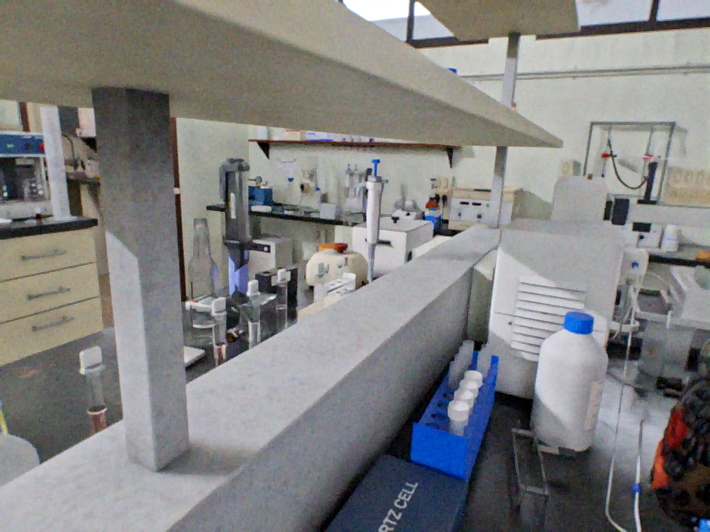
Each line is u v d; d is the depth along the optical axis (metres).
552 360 0.584
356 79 0.186
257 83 0.208
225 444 0.334
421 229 1.412
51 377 0.737
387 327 0.567
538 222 0.736
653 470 0.504
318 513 0.429
